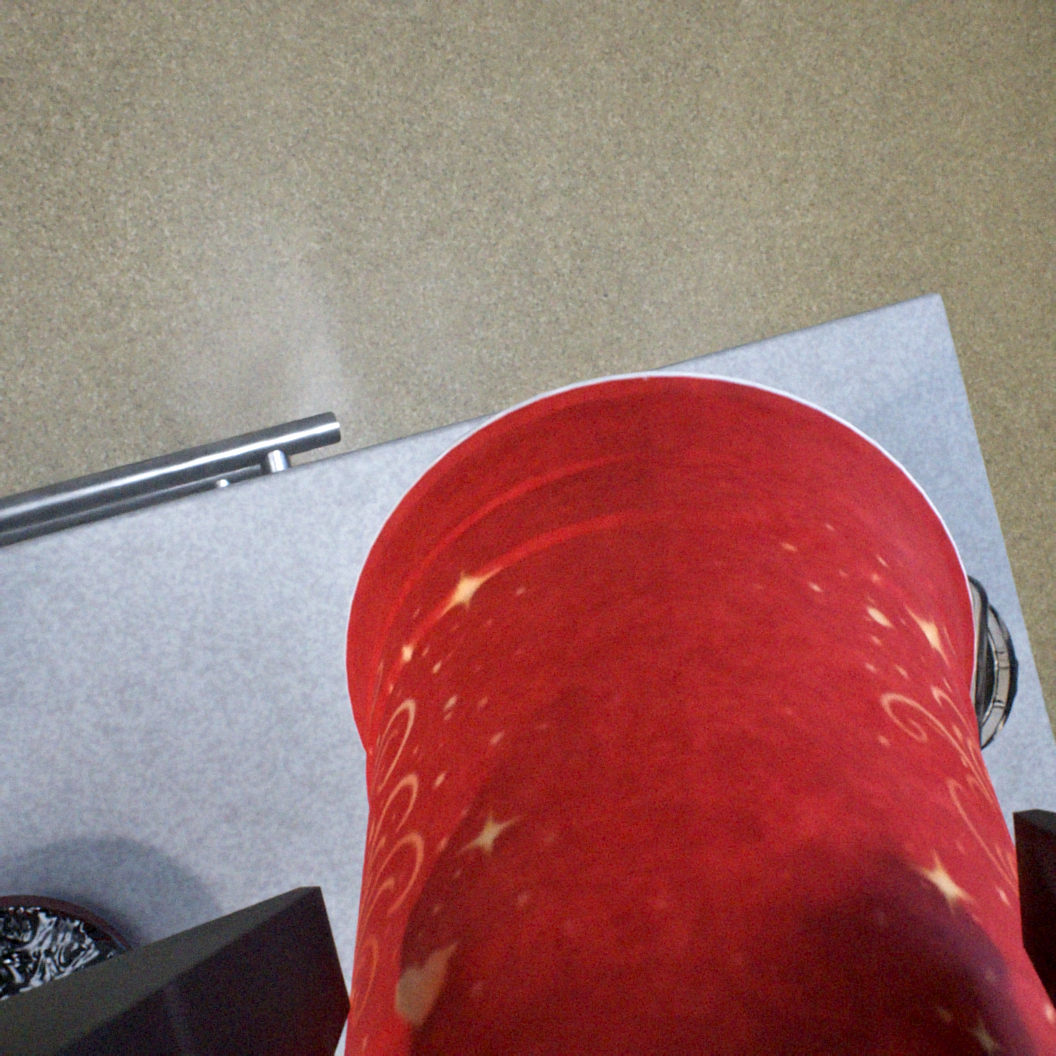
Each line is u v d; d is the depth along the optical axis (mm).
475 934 89
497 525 139
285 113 1045
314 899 88
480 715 112
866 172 1228
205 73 1024
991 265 1274
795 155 1202
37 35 983
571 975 82
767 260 1190
